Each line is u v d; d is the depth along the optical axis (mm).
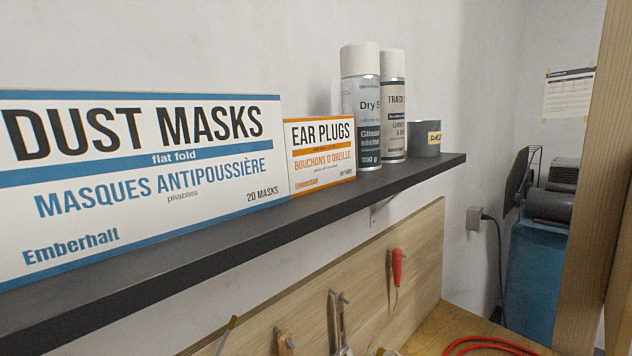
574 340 746
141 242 193
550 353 779
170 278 160
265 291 453
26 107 146
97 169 170
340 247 584
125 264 169
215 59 349
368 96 388
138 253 184
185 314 362
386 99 441
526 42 1572
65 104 157
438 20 780
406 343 847
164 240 202
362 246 622
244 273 420
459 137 1021
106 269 165
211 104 215
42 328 123
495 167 1474
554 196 1198
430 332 883
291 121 278
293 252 488
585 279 701
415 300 866
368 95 388
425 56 751
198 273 172
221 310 399
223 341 350
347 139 345
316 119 303
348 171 355
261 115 249
